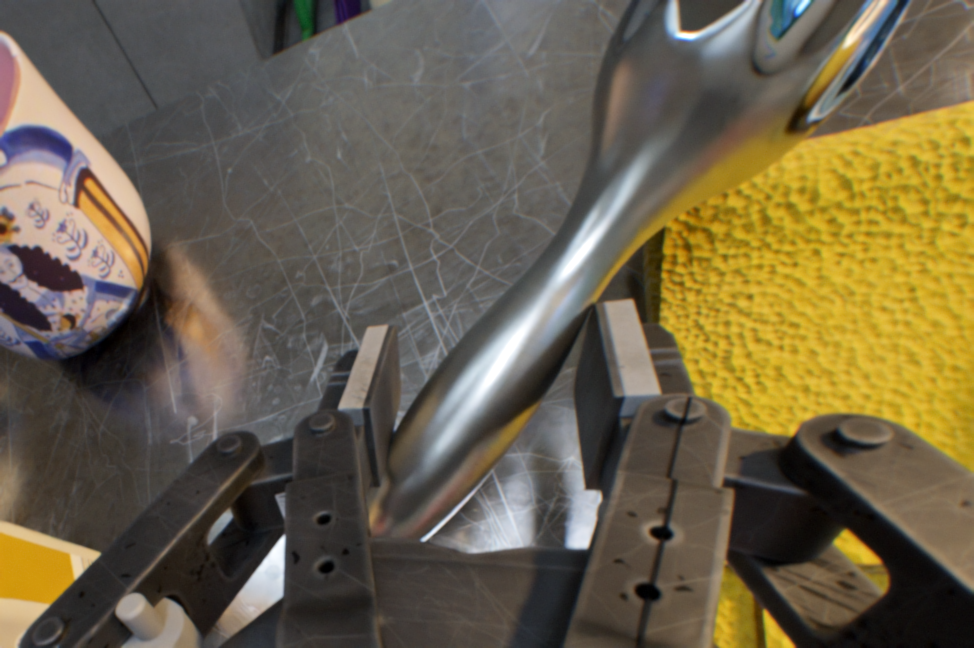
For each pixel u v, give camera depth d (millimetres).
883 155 116
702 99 76
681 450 67
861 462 59
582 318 98
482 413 102
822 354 121
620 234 91
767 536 71
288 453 97
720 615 125
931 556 50
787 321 125
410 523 116
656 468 66
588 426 96
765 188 125
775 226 127
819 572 71
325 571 66
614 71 84
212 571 92
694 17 73
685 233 136
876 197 118
